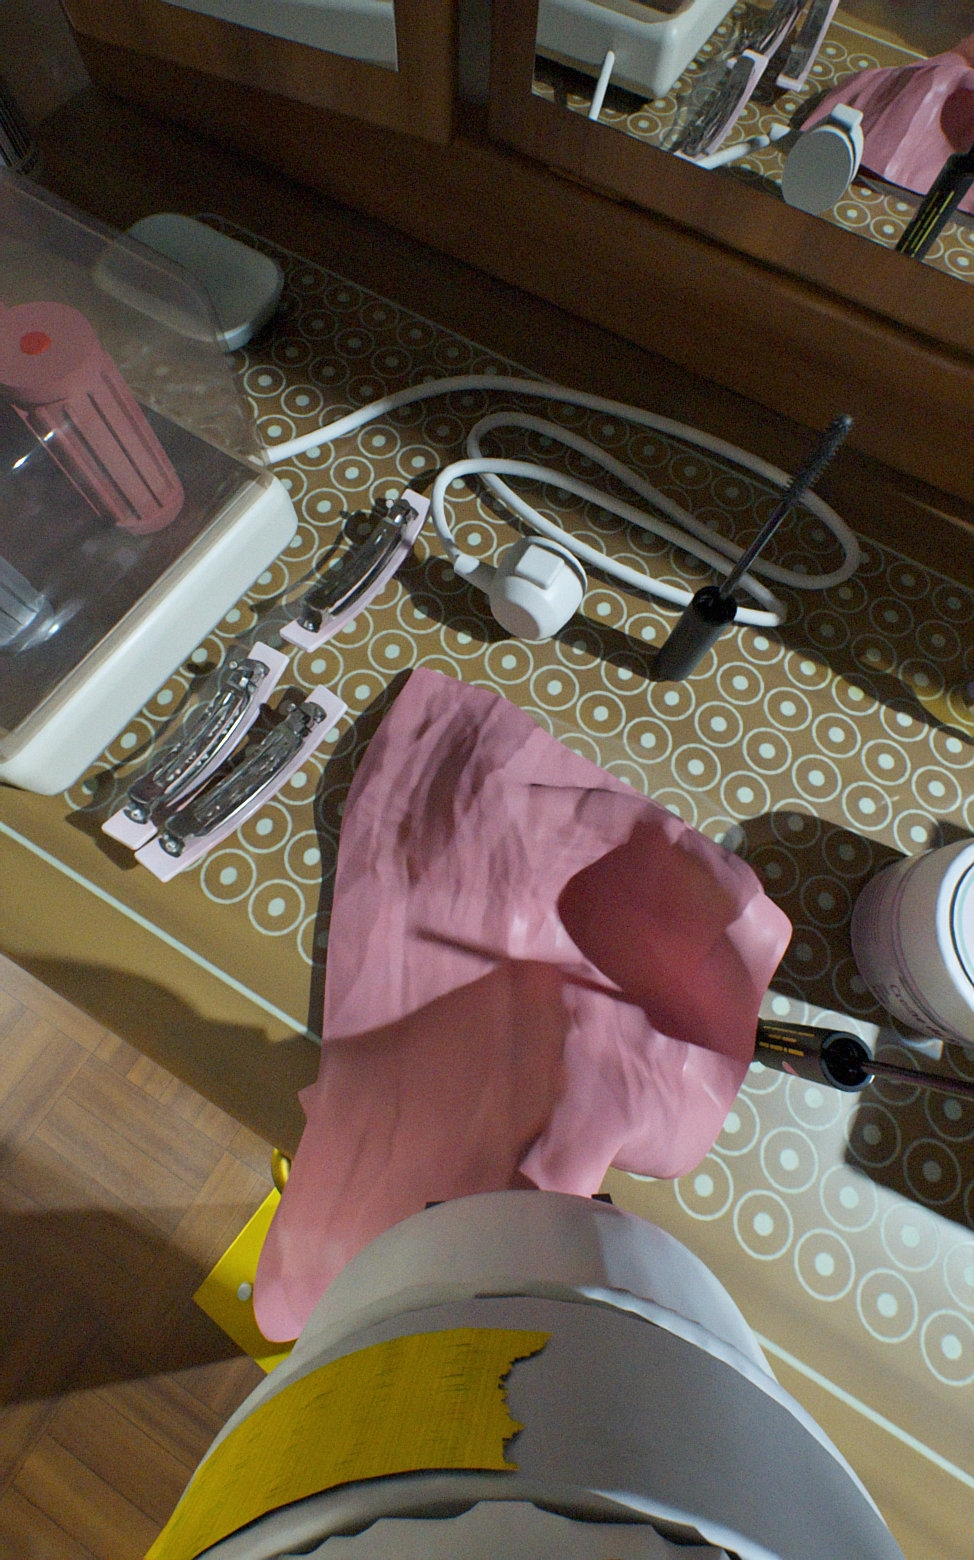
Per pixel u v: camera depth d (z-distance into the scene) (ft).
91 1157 2.802
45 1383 2.566
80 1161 2.796
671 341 1.040
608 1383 0.165
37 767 0.711
